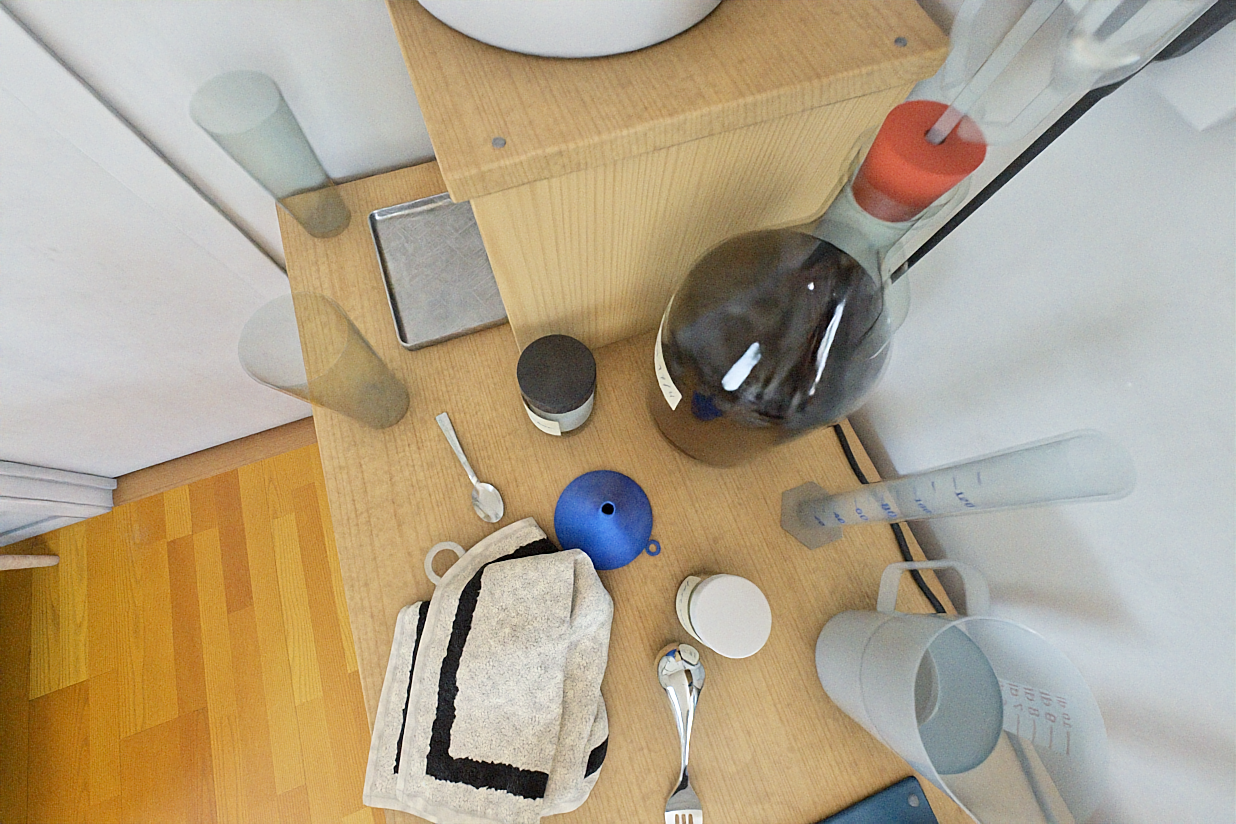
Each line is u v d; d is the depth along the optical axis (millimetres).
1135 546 286
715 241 382
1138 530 281
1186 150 213
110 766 1006
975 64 283
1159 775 317
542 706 362
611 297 407
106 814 979
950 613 419
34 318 689
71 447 1014
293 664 1078
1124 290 251
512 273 326
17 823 970
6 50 365
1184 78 182
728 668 400
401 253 529
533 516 439
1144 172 229
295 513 1189
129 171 476
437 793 348
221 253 602
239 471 1221
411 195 560
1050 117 257
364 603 411
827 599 420
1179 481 255
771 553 433
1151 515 273
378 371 484
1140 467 270
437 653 372
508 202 264
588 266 351
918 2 302
